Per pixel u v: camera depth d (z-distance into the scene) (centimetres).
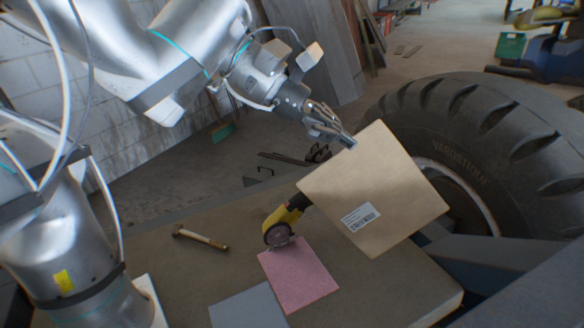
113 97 231.4
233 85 52.4
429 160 102.5
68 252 45.6
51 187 42.3
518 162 74.0
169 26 39.4
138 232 93.4
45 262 44.0
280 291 67.7
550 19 153.5
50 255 44.1
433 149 97.1
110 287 53.1
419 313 62.3
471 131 82.8
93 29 34.0
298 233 82.4
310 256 75.4
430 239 85.7
